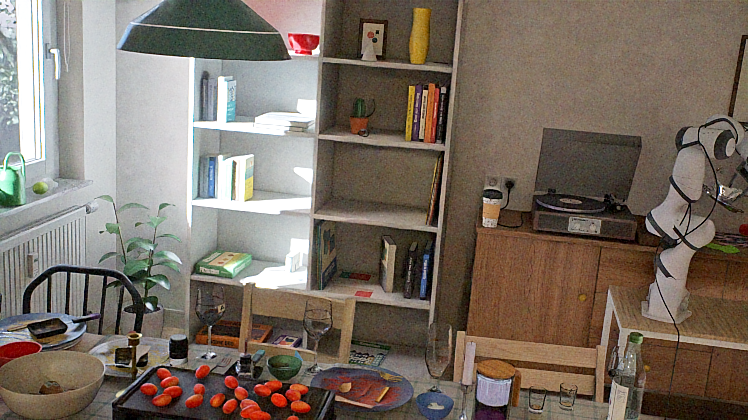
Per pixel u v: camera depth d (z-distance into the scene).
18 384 1.925
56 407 1.794
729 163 3.719
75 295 3.746
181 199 4.207
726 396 3.515
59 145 3.904
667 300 3.015
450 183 3.903
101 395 2.003
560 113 3.795
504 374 1.926
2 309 3.180
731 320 3.062
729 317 3.094
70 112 3.857
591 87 3.746
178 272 4.302
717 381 3.507
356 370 2.214
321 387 2.104
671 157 3.756
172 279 4.317
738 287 3.404
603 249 3.463
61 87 3.836
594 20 3.679
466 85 3.838
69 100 3.844
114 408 1.770
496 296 3.587
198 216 3.902
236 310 4.273
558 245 3.491
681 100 3.693
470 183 3.938
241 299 4.254
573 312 3.545
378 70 3.871
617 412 1.917
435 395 2.052
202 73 3.753
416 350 4.103
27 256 3.311
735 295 3.414
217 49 1.506
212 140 3.979
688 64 3.655
